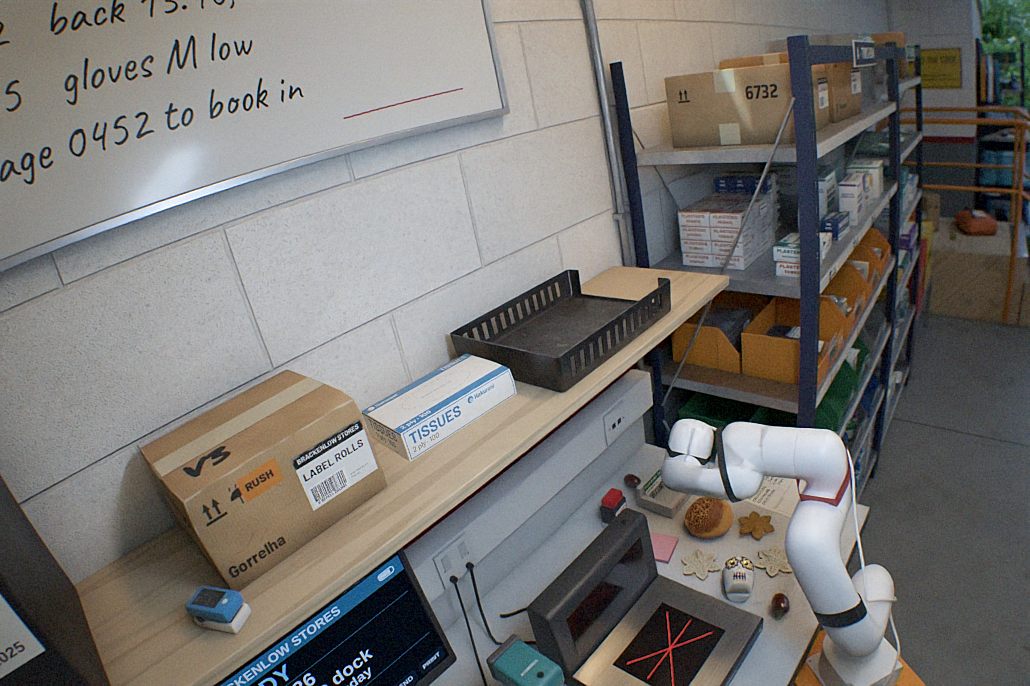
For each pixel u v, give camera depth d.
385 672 0.772
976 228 3.597
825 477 0.764
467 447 0.779
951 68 3.734
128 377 0.653
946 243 3.592
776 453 0.803
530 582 1.212
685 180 1.610
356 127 0.830
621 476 1.493
